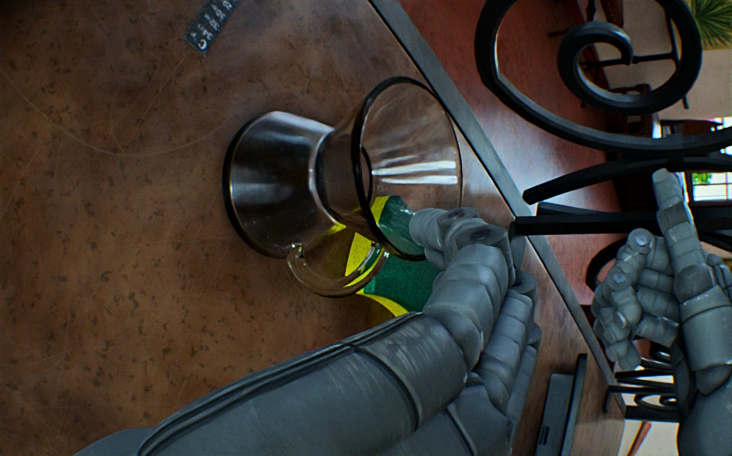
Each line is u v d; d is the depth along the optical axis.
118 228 0.226
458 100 0.505
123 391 0.222
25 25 0.180
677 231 0.178
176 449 0.059
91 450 0.059
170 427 0.062
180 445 0.059
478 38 0.409
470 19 1.836
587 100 0.420
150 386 0.234
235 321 0.280
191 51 0.259
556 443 0.629
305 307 0.323
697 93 3.012
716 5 2.318
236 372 0.278
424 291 0.379
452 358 0.075
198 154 0.264
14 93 0.179
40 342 0.189
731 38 2.448
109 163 0.222
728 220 0.414
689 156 0.422
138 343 0.231
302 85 0.326
